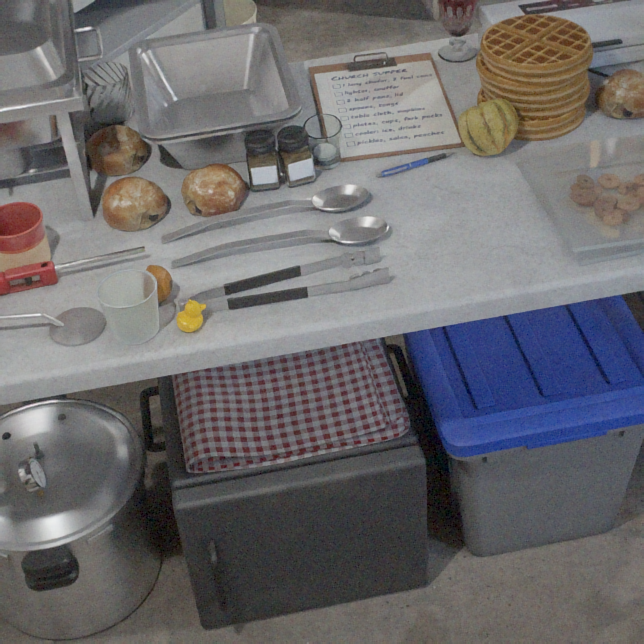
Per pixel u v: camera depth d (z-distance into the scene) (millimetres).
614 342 2142
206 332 1685
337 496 2025
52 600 2131
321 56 3783
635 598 2196
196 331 1688
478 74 2158
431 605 2217
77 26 2748
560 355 2127
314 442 2045
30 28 1754
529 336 2161
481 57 1983
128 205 1848
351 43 3832
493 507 2169
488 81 1947
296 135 1884
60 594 2122
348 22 3939
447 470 2302
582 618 2173
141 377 1676
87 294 1767
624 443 2104
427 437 2532
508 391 2070
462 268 1750
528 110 1958
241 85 2147
